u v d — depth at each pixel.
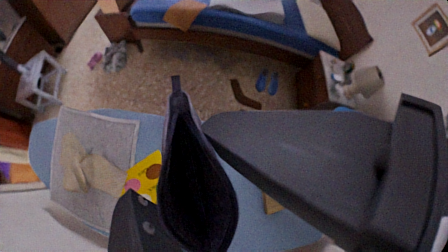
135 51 1.311
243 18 0.917
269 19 0.953
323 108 1.010
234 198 0.060
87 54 1.231
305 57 1.143
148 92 1.234
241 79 1.384
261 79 1.344
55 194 0.232
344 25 0.907
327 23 0.935
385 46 0.548
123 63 1.196
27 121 0.905
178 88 0.069
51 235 0.153
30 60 0.645
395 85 0.514
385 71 0.591
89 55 1.231
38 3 0.428
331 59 0.936
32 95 0.846
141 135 0.318
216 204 0.075
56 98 0.970
